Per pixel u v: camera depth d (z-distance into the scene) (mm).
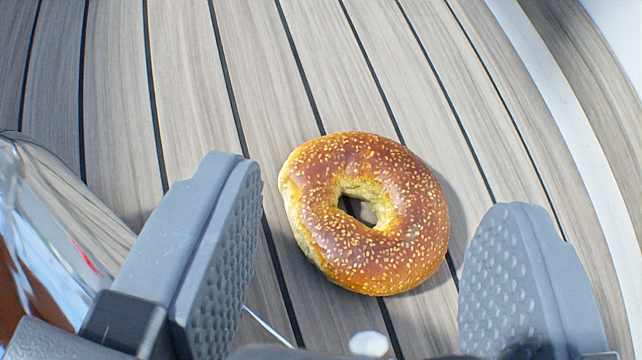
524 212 86
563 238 297
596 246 301
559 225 301
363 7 342
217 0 314
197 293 60
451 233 277
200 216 71
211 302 69
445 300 258
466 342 98
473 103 326
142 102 267
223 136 270
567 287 68
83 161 244
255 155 270
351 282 231
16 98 247
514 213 86
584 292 68
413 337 245
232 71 291
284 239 253
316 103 294
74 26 280
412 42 338
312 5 331
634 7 246
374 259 229
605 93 305
